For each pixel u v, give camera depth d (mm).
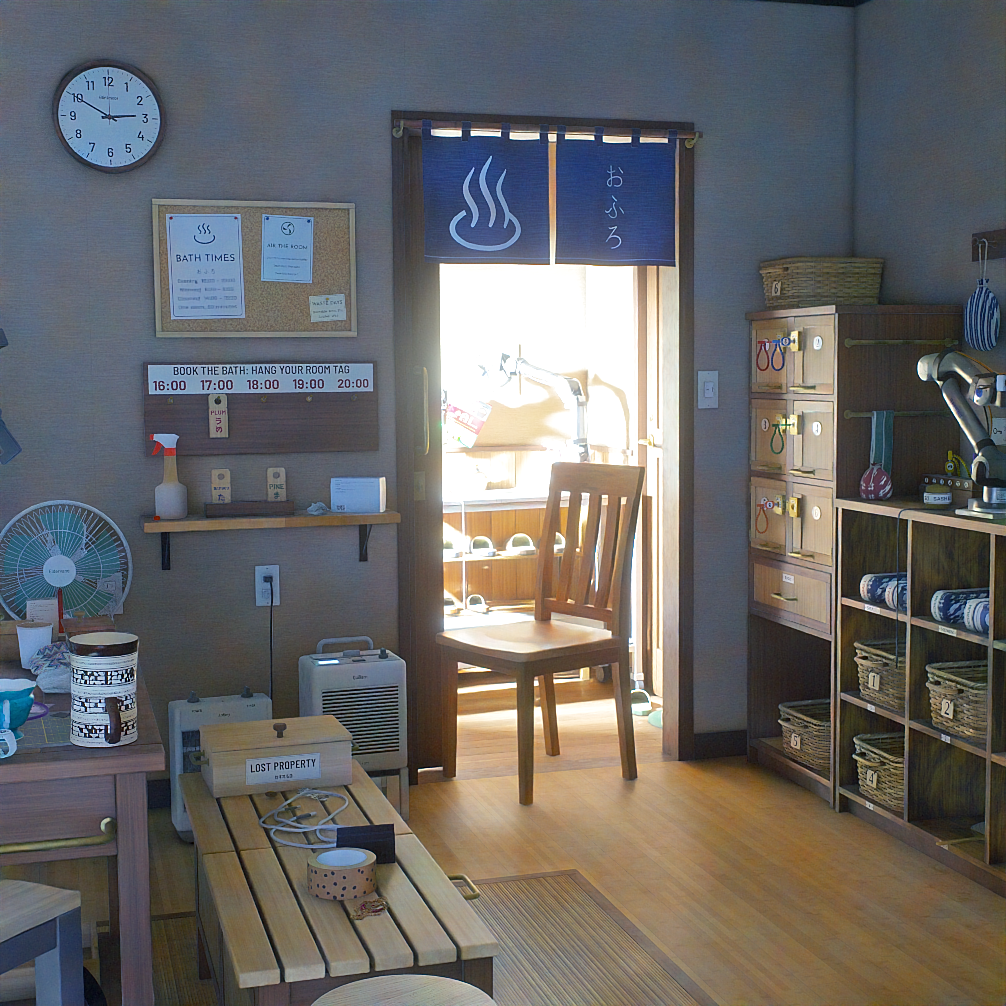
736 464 4820
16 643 2823
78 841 2074
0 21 4081
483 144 4419
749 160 4747
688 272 4709
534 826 4162
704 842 4007
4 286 4139
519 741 4354
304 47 4321
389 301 4452
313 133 4348
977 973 3127
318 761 3014
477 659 4497
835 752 4280
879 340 4155
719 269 4748
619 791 4499
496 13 4474
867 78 4754
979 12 4173
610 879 3724
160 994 3062
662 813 4272
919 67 4469
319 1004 1987
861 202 4815
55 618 3020
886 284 4687
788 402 4468
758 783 4571
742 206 4753
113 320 4229
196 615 4363
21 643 2744
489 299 6192
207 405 4307
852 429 4212
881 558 4234
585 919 3458
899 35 4568
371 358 4450
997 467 3628
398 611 4536
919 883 3674
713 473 4799
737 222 4753
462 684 6053
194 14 4225
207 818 2819
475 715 5510
